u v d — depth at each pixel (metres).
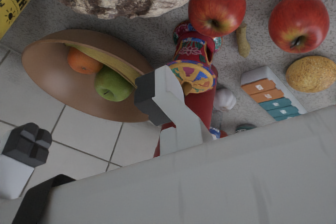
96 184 0.068
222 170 0.053
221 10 0.269
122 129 0.656
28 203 0.073
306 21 0.263
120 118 0.537
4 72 0.515
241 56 0.406
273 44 0.369
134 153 0.661
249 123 0.604
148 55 0.455
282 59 0.393
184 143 0.071
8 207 0.079
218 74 0.461
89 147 0.588
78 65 0.425
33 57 0.411
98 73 0.449
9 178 0.119
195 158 0.059
